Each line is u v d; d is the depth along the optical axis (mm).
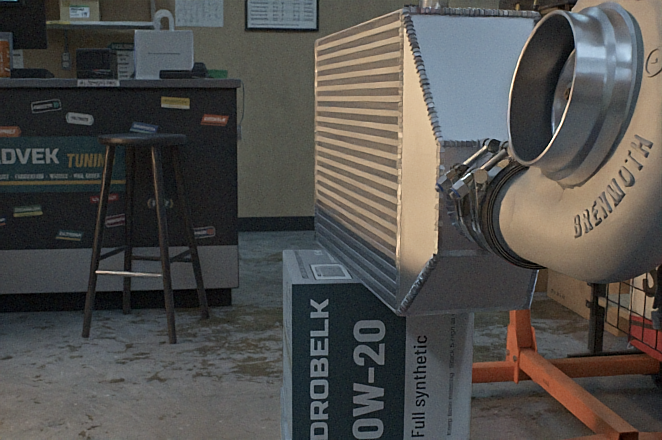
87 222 3270
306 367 984
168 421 2226
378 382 996
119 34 5081
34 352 2815
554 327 3167
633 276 499
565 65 556
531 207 570
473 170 633
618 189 465
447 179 672
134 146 3126
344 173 1043
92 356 2779
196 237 3344
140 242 3314
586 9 522
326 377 988
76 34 5042
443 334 996
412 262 779
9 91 3149
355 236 994
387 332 987
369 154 918
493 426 2204
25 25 3422
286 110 5310
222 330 3106
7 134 3172
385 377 996
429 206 738
